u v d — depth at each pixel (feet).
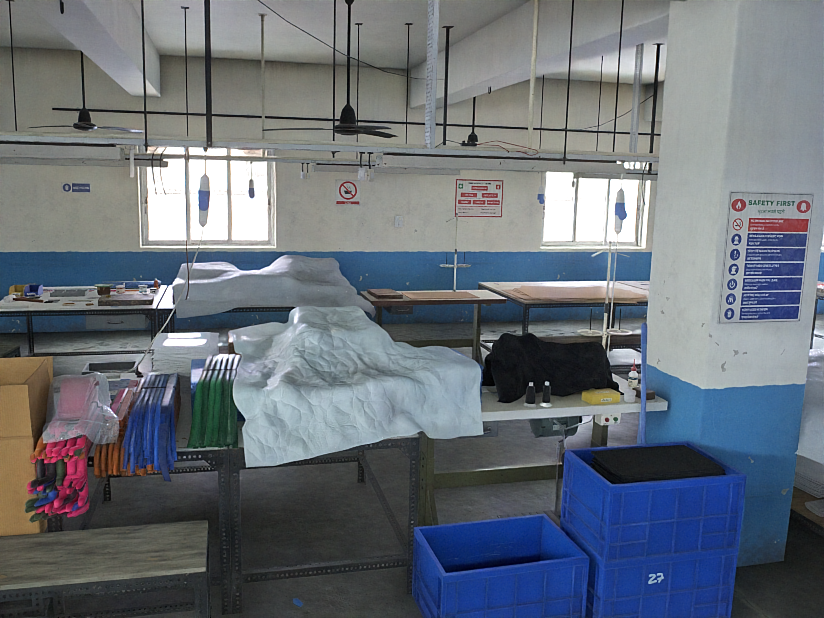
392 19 19.722
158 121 26.622
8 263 26.200
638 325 31.020
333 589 10.447
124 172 26.632
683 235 11.012
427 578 9.692
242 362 11.069
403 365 10.914
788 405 11.022
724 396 10.711
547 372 11.339
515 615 9.258
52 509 8.634
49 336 26.194
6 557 8.130
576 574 9.452
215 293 18.967
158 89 25.665
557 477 12.359
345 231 28.935
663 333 11.558
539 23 16.839
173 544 8.544
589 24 14.540
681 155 11.017
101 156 10.470
